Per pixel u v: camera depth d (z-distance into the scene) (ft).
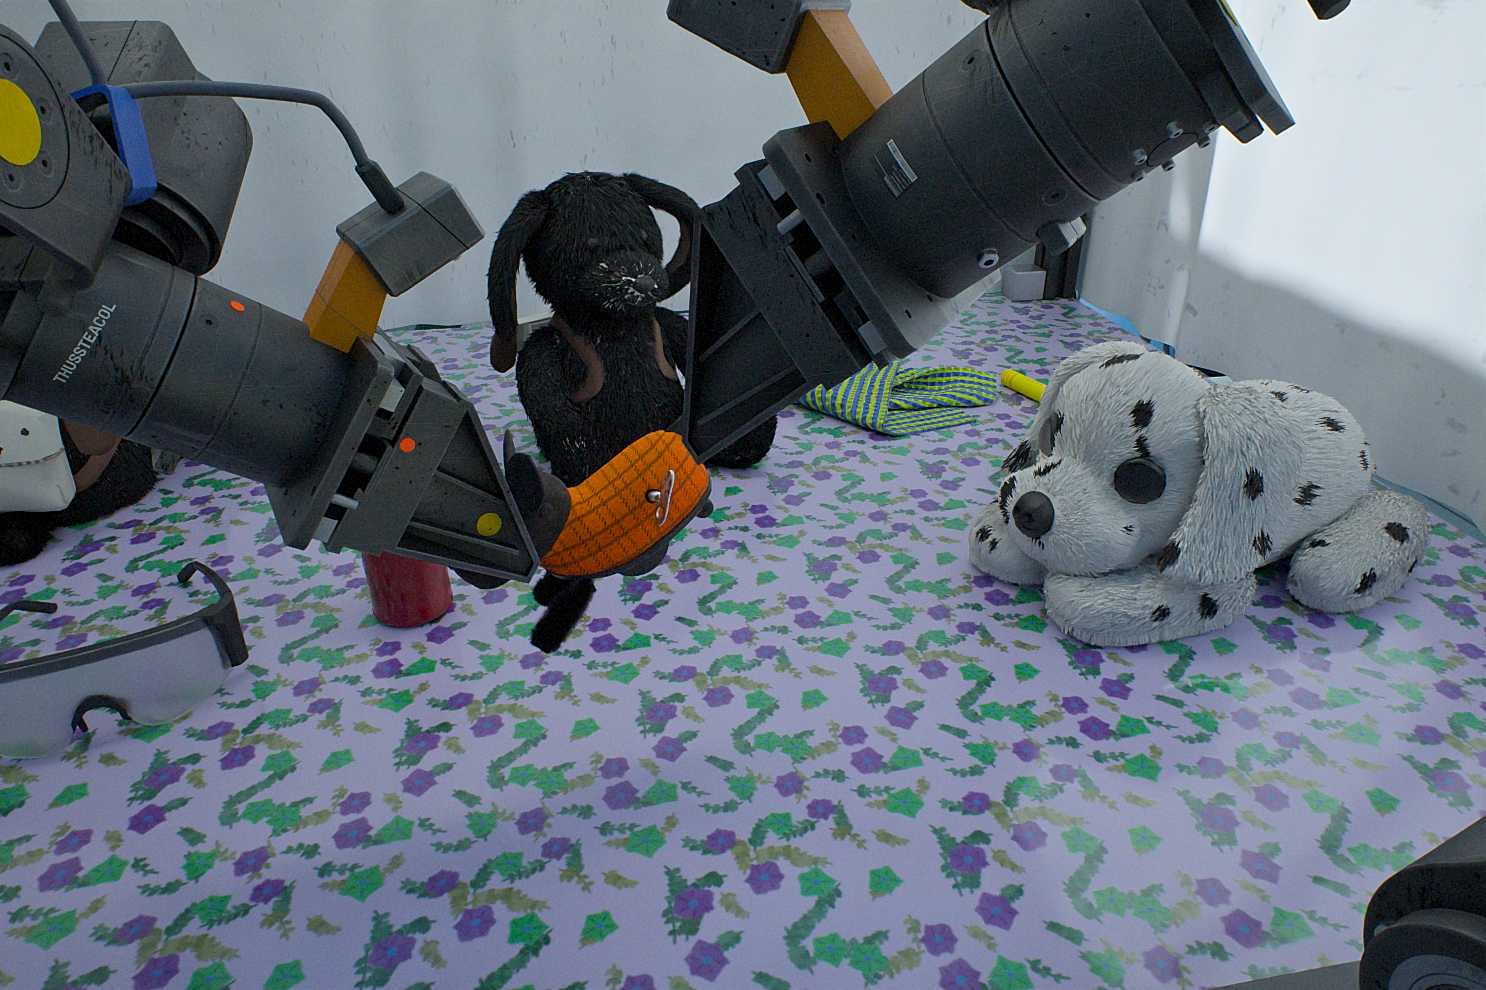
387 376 1.103
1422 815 1.537
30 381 0.999
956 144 0.887
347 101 3.307
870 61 1.019
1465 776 1.611
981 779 1.613
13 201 0.828
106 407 1.043
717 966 1.313
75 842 1.509
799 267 0.946
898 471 2.607
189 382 1.061
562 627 1.461
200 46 3.171
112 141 1.087
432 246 1.170
